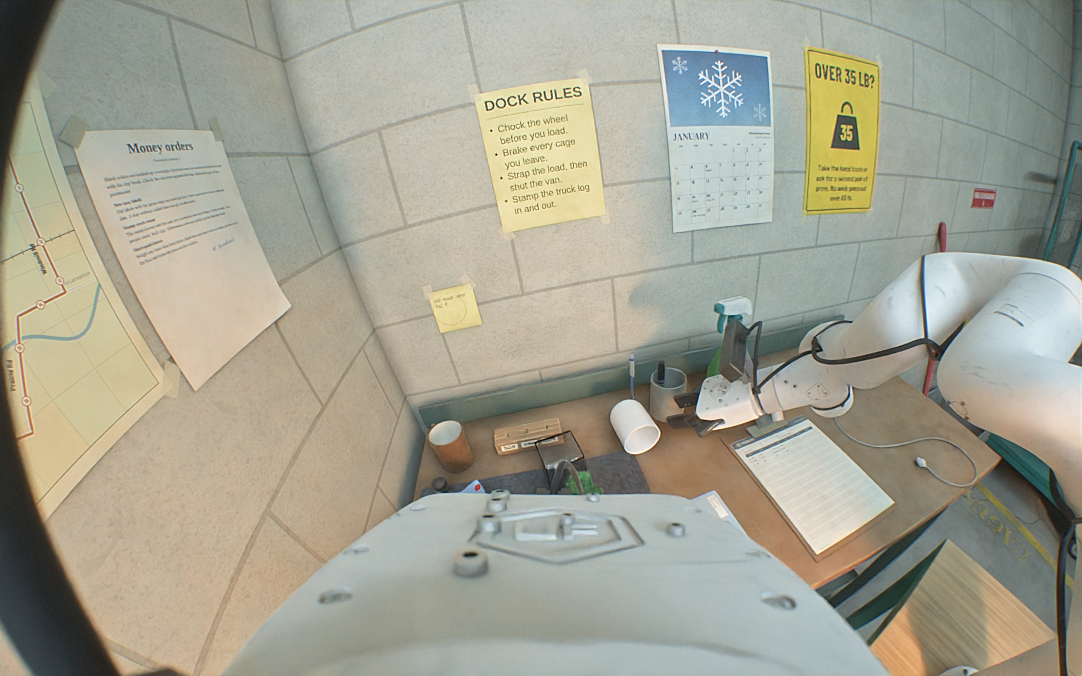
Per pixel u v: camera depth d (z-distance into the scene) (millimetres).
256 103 366
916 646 215
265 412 361
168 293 236
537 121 555
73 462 124
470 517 84
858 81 496
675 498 103
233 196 334
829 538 410
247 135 355
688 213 670
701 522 77
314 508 406
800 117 557
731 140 588
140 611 136
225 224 321
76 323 140
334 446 496
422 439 894
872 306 254
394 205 609
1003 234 732
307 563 354
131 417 183
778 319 842
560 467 195
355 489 522
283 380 408
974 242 748
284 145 447
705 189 644
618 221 673
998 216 686
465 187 609
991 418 121
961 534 810
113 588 123
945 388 159
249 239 365
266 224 404
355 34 426
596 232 682
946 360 159
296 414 421
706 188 643
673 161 610
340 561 54
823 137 579
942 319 197
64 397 126
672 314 802
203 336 279
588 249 700
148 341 211
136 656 114
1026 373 95
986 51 363
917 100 501
